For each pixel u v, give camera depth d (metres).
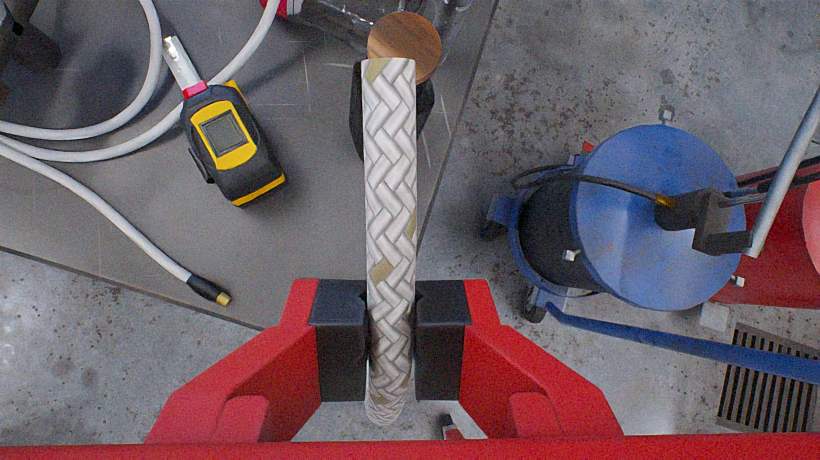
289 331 0.080
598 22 1.472
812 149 1.528
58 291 1.163
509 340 0.080
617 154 0.851
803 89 1.552
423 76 0.249
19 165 0.360
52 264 0.357
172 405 0.064
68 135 0.360
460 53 0.423
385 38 0.248
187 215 0.373
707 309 1.328
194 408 0.064
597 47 1.460
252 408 0.064
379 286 0.087
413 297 0.091
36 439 1.118
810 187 0.963
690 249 0.840
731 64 1.523
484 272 1.323
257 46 0.362
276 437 0.079
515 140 1.383
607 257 0.824
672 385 1.362
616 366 1.344
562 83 1.428
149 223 0.368
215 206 0.377
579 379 0.071
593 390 0.069
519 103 1.399
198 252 0.371
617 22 1.481
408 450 0.051
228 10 0.397
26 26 0.300
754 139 1.501
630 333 0.814
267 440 0.064
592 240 0.825
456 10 0.324
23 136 0.363
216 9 0.396
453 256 1.316
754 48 1.544
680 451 0.051
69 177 0.359
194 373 1.185
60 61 0.336
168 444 0.051
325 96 0.400
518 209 1.157
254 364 0.072
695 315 1.398
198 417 0.062
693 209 0.739
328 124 0.398
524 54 1.421
